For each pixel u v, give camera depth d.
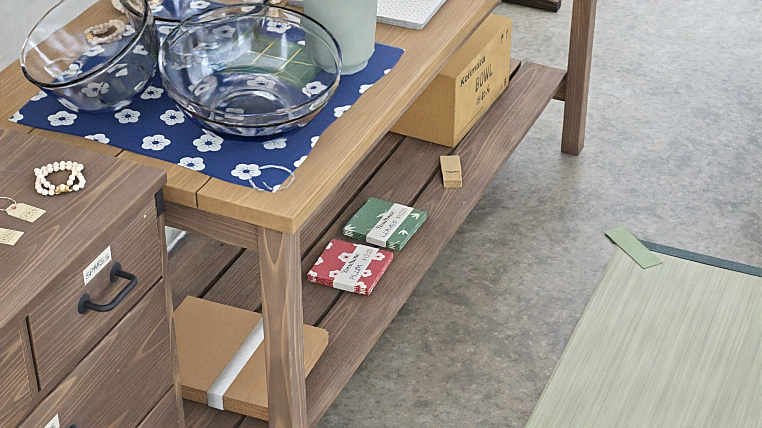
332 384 2.528
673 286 3.074
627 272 3.112
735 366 2.864
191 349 2.555
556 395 2.796
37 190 1.924
